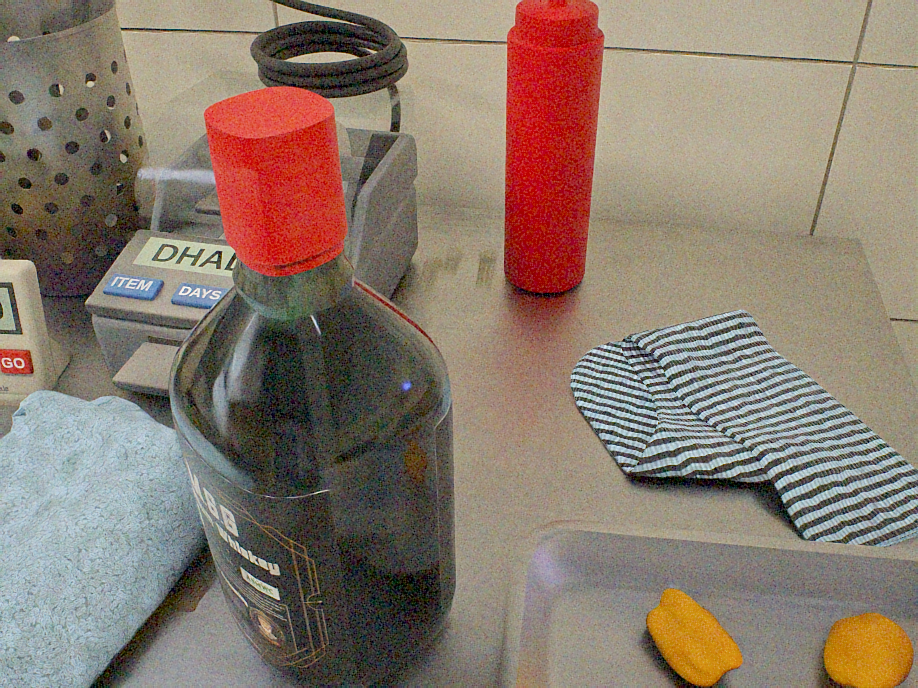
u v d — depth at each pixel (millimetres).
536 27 466
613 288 571
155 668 352
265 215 239
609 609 372
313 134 233
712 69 585
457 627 367
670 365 479
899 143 591
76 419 413
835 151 603
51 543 354
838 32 555
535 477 436
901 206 618
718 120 605
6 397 481
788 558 372
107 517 365
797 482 415
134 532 365
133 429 402
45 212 533
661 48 583
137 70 661
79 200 536
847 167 609
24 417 418
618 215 664
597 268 591
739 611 370
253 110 240
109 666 353
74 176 527
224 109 241
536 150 504
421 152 661
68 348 527
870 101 578
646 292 567
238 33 630
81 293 571
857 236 639
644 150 629
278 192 236
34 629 331
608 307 554
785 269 587
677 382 475
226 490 274
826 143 601
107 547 357
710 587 378
